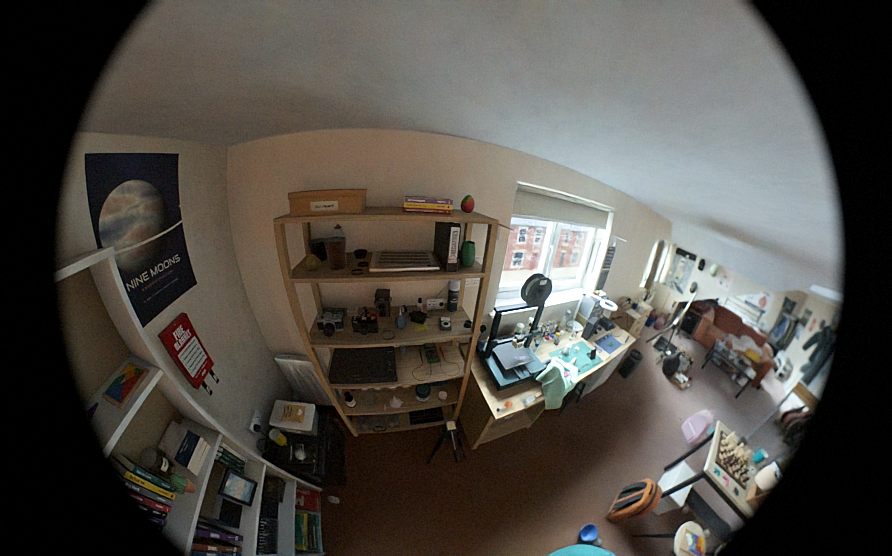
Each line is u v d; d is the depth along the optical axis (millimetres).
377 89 417
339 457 794
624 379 1644
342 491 644
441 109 579
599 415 1285
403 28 185
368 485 751
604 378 1527
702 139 173
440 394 1215
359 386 916
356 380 914
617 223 1566
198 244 440
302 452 583
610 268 1780
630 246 1813
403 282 1125
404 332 944
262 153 637
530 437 1221
